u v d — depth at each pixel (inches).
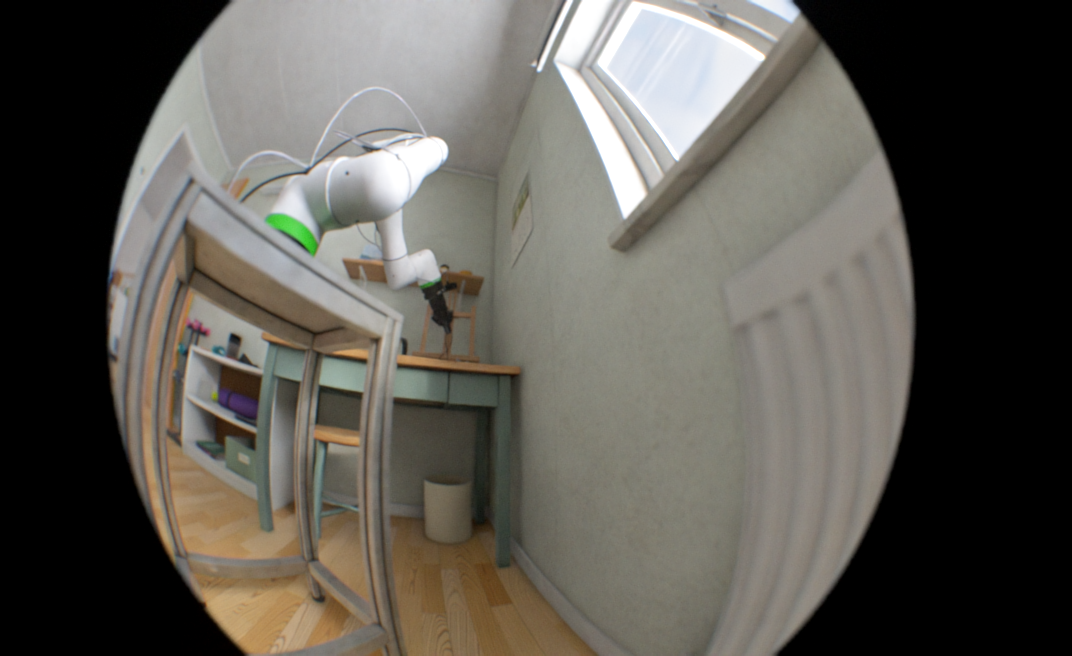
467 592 19.25
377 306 14.79
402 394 31.09
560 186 30.05
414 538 31.89
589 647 9.32
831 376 2.41
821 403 2.66
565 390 24.13
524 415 34.15
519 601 17.89
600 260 20.59
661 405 12.59
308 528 13.18
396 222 30.86
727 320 9.03
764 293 5.09
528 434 31.83
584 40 29.98
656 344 13.72
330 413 43.07
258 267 7.12
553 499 22.66
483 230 72.67
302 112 44.66
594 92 31.53
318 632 5.41
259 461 19.22
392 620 8.36
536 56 35.93
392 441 46.04
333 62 34.67
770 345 4.84
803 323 3.69
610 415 17.02
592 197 22.35
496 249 68.66
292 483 30.38
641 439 13.58
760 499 3.79
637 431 14.08
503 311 52.67
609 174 19.47
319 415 41.91
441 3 28.58
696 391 10.37
